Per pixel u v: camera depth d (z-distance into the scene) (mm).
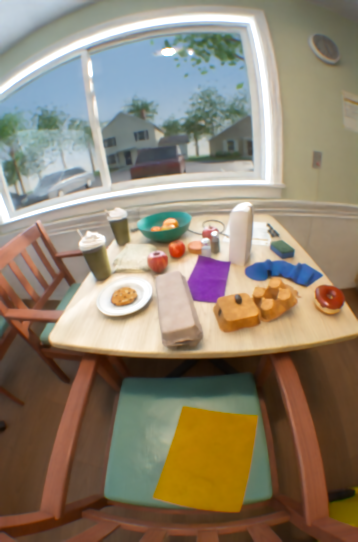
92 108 925
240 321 444
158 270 670
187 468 371
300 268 599
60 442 289
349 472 352
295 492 395
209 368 1100
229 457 383
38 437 715
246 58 683
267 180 1094
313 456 211
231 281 614
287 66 593
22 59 530
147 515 412
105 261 668
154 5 393
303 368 968
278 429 713
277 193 1074
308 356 1025
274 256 705
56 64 681
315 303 462
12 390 961
